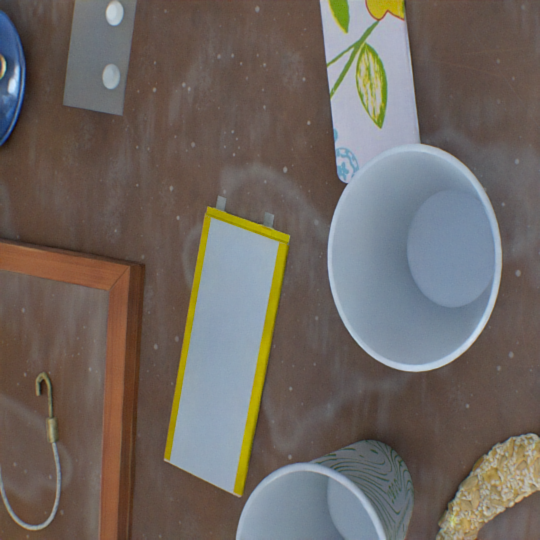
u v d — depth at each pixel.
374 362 0.488
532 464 0.442
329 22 0.487
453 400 0.471
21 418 0.570
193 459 0.531
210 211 0.521
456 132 0.465
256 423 0.518
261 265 0.508
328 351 0.499
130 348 0.534
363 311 0.396
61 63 0.563
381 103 0.477
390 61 0.474
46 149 0.570
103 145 0.552
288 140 0.503
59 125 0.565
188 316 0.528
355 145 0.484
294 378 0.507
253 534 0.416
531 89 0.448
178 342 0.536
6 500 0.578
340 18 0.484
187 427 0.532
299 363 0.506
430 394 0.476
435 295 0.467
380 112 0.477
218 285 0.519
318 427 0.503
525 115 0.450
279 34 0.502
